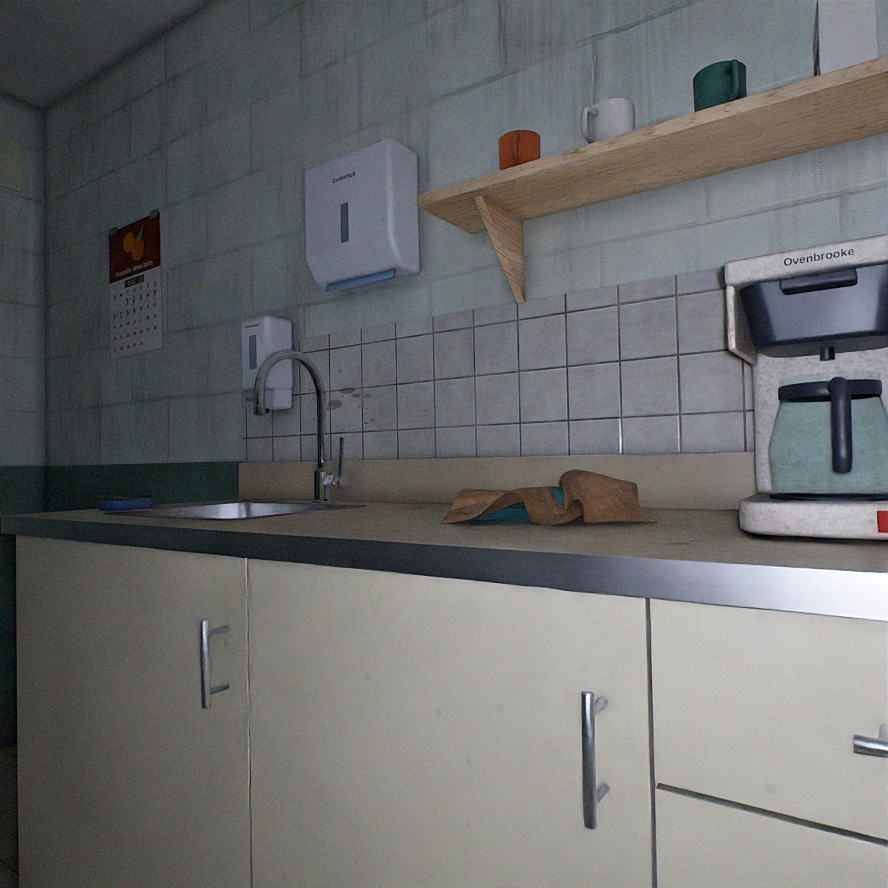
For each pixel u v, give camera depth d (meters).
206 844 1.001
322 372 1.695
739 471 1.119
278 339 1.707
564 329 1.320
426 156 1.518
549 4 1.346
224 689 0.967
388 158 1.440
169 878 1.054
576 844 0.667
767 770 0.569
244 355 1.724
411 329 1.535
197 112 2.005
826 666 0.545
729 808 0.586
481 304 1.431
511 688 0.710
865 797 0.529
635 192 1.232
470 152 1.450
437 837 0.762
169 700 1.057
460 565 0.721
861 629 0.531
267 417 1.811
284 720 0.907
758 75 1.124
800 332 0.726
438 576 0.737
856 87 0.890
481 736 0.730
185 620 1.035
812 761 0.550
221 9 1.945
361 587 0.831
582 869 0.663
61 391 2.454
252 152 1.860
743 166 1.130
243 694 0.956
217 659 0.990
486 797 0.726
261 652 0.935
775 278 0.733
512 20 1.394
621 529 0.859
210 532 0.965
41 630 1.298
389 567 0.777
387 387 1.574
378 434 1.588
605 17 1.279
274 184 1.807
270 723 0.923
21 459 2.451
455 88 1.474
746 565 0.559
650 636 0.640
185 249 2.031
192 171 2.015
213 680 0.995
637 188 1.214
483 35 1.434
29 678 1.324
